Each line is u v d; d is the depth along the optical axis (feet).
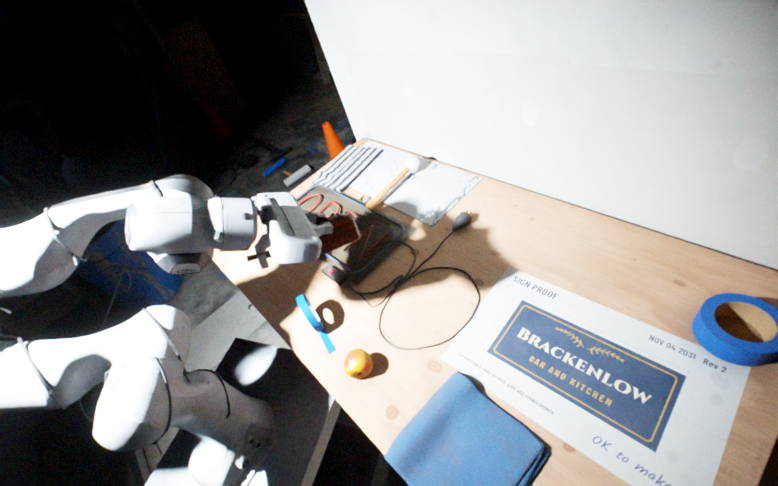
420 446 2.088
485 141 3.428
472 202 3.448
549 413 2.091
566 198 3.180
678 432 1.873
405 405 2.346
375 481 3.901
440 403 2.196
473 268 2.928
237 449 2.547
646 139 2.385
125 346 2.057
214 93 12.618
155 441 1.972
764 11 1.656
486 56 2.832
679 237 2.665
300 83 14.279
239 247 2.004
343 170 4.380
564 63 2.443
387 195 3.864
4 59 16.444
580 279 2.604
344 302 3.058
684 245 2.561
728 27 1.773
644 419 1.949
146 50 11.656
